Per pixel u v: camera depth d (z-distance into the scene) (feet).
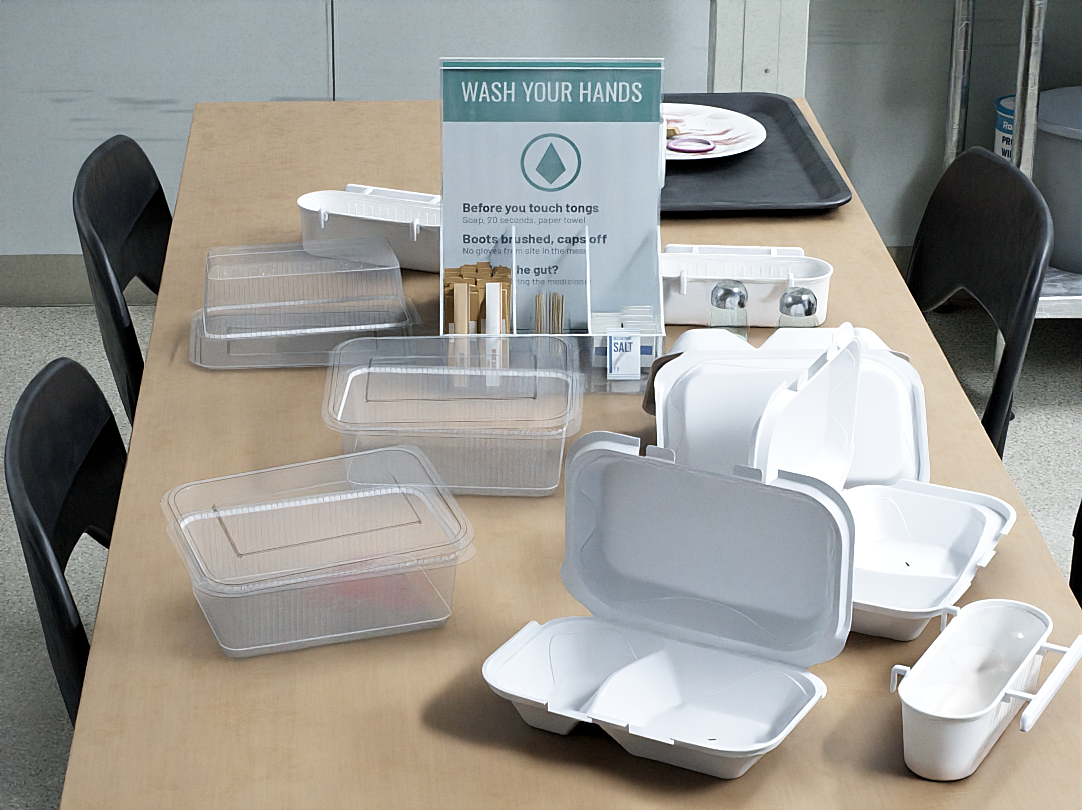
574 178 8.619
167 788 6.284
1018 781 6.351
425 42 15.476
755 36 14.042
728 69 14.108
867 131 15.833
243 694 6.704
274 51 15.446
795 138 10.949
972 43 15.413
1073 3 15.599
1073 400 14.786
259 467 7.976
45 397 8.081
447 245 8.695
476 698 6.698
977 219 10.342
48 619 7.258
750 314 9.044
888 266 9.652
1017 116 13.868
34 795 10.846
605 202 8.653
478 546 7.498
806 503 6.523
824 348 7.912
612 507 6.803
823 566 6.567
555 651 6.785
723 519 6.656
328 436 8.194
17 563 12.792
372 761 6.409
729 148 10.774
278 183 10.457
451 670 6.831
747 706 6.618
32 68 15.404
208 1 15.311
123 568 7.347
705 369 7.780
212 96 15.529
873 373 7.777
